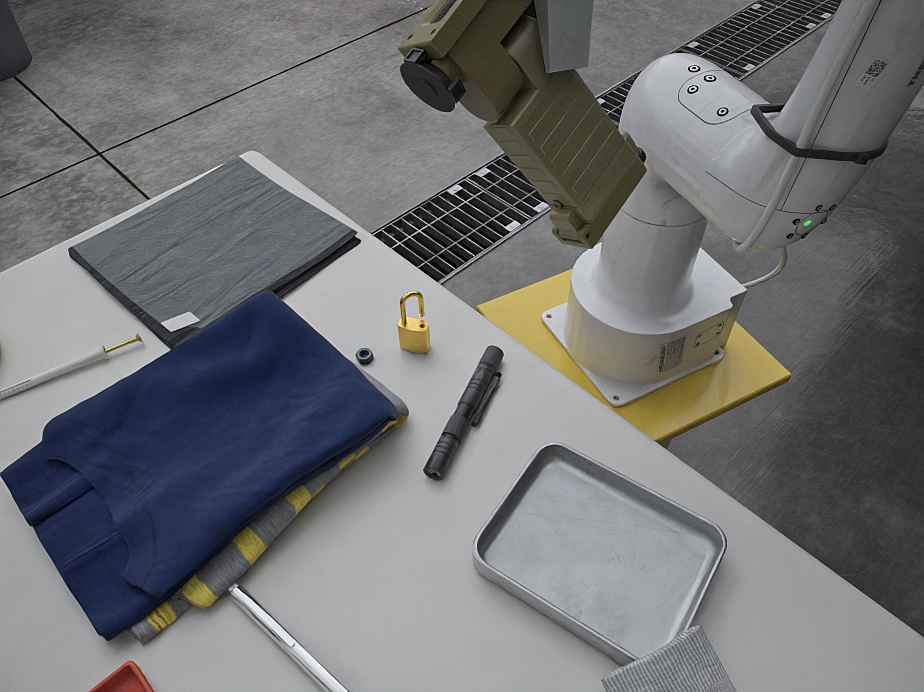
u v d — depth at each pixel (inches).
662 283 23.69
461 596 18.79
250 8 105.24
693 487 20.76
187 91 90.61
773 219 17.42
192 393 21.67
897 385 59.37
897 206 74.26
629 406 25.96
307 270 26.64
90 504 20.03
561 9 11.17
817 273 68.07
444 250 70.94
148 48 97.92
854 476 53.95
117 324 25.21
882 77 14.84
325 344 22.88
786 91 88.94
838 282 67.24
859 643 17.89
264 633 18.25
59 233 73.33
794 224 17.45
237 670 17.68
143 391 21.64
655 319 24.63
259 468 19.48
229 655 17.91
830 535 50.93
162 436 21.03
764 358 27.31
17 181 79.01
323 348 22.76
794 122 15.86
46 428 20.82
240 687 17.43
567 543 19.58
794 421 57.24
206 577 18.54
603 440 21.84
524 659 17.75
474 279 68.32
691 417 25.61
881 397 58.61
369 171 79.49
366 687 17.39
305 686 17.42
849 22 14.39
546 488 20.67
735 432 56.66
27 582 19.20
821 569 19.16
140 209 29.30
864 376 60.03
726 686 16.72
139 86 91.55
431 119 85.96
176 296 25.60
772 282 67.39
